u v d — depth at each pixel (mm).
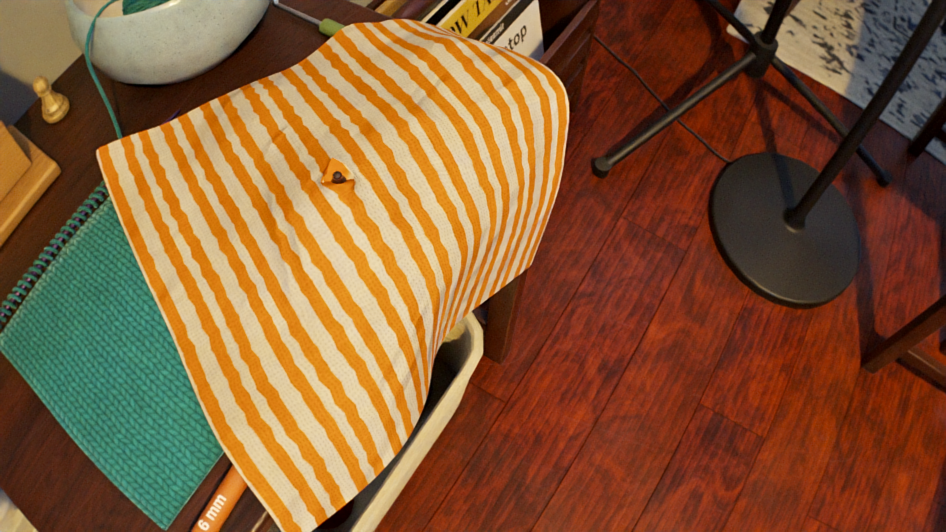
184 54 372
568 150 998
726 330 866
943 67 1162
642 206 955
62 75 434
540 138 404
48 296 342
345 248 331
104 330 334
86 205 369
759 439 793
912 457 771
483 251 401
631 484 767
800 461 777
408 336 350
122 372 323
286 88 401
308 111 382
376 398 337
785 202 936
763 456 782
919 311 883
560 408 813
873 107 672
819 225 921
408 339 350
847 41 1162
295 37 446
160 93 422
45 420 310
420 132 361
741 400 819
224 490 291
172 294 345
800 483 762
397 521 741
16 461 296
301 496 310
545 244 921
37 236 366
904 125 1062
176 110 414
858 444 785
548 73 406
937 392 817
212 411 311
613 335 860
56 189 383
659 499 758
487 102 381
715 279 902
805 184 960
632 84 1068
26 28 420
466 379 657
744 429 800
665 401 818
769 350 852
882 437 788
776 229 914
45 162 379
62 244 356
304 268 333
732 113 1050
